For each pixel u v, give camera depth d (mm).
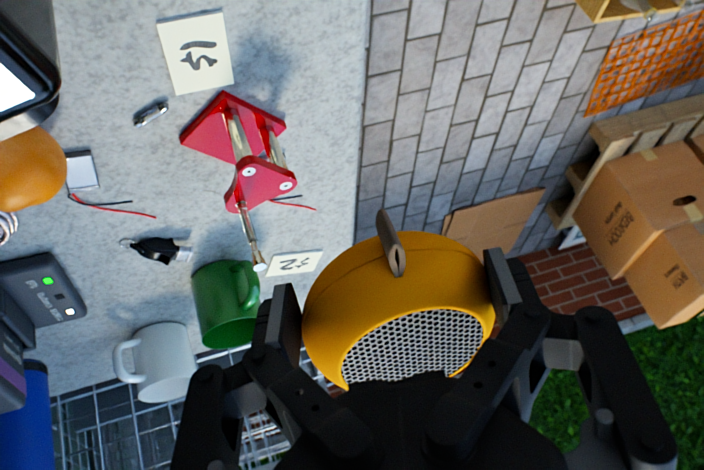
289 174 467
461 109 1907
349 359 228
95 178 489
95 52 399
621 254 2327
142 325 742
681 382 2950
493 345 178
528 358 180
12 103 245
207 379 199
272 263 710
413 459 158
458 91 1828
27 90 242
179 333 751
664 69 2062
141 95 441
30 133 394
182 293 707
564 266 3104
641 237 2185
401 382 183
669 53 2023
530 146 2236
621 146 2215
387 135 1898
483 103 1921
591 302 2997
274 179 461
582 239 3107
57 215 522
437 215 2458
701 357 3021
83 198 514
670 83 2160
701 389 2910
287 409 177
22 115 263
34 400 694
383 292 214
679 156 2279
